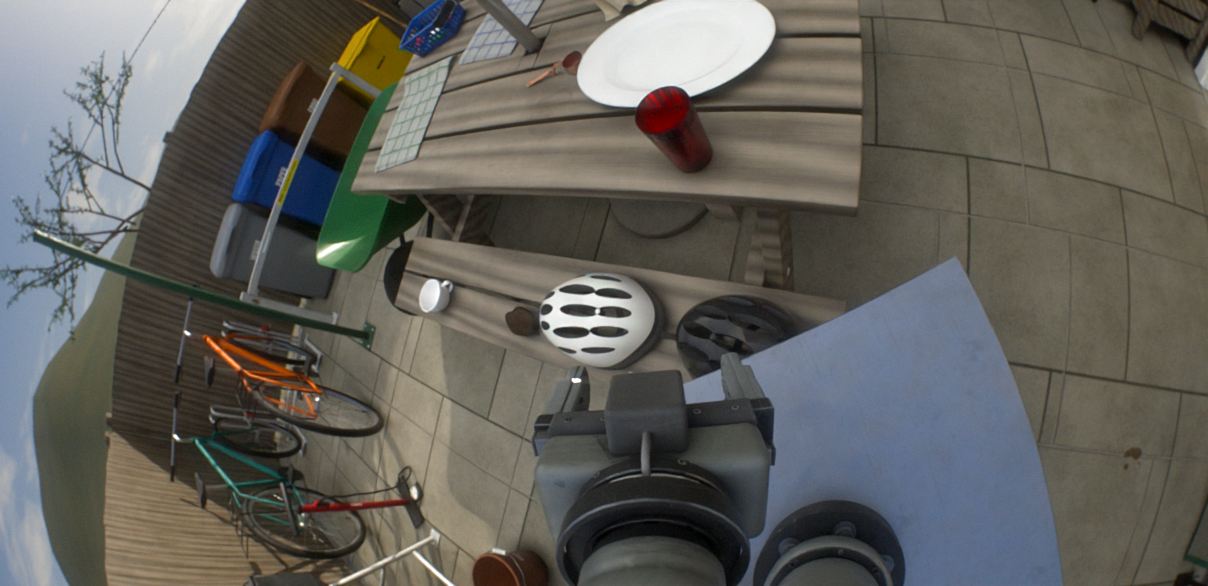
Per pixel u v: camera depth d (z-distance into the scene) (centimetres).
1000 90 91.4
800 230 117.5
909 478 36.4
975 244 90.1
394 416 186.4
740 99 54.9
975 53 97.4
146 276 105.8
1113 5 60.5
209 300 134.8
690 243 134.1
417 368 185.3
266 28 206.9
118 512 88.4
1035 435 69.1
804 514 37.7
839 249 110.4
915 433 37.5
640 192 59.9
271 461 243.4
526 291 103.5
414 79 107.3
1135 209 59.7
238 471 204.4
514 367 156.0
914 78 108.1
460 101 91.8
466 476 154.3
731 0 57.5
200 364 207.0
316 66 252.3
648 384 17.2
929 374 38.4
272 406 133.8
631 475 13.9
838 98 47.7
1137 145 59.3
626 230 147.4
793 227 118.8
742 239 125.9
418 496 163.1
